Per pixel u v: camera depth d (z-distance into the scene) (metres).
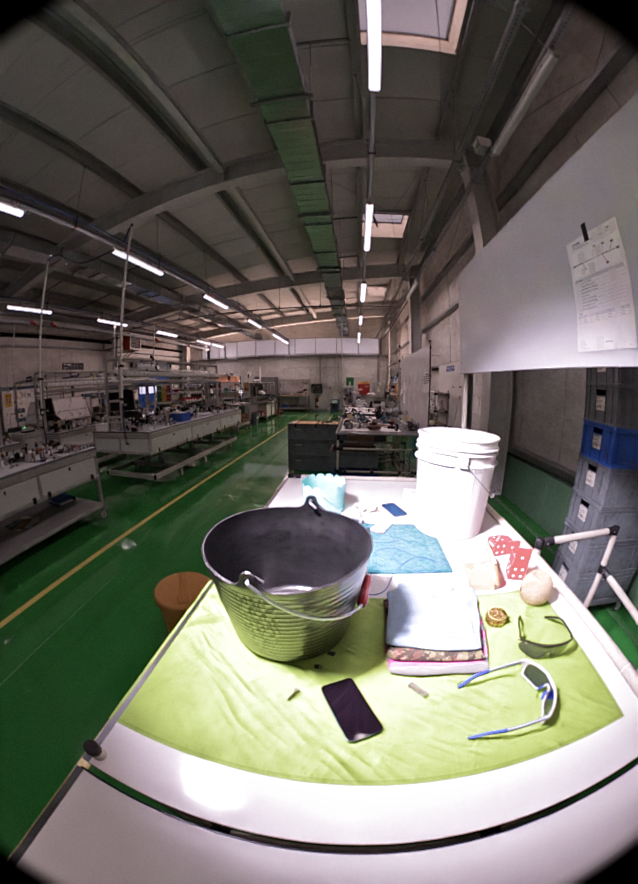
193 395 11.534
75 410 6.336
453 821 0.133
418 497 1.039
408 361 4.400
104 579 1.931
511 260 0.785
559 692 0.292
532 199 0.544
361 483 1.582
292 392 16.984
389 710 0.364
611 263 0.338
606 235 0.320
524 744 0.222
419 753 0.269
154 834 0.101
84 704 0.826
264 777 0.241
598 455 1.270
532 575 0.573
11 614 1.197
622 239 0.279
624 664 0.252
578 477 1.493
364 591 0.523
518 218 0.659
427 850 0.095
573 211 0.396
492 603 0.601
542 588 0.533
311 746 0.302
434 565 0.801
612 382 1.110
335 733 0.326
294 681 0.439
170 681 0.403
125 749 0.234
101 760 0.194
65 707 0.752
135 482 4.393
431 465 0.952
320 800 0.205
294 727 0.339
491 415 3.733
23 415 6.562
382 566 0.818
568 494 2.273
